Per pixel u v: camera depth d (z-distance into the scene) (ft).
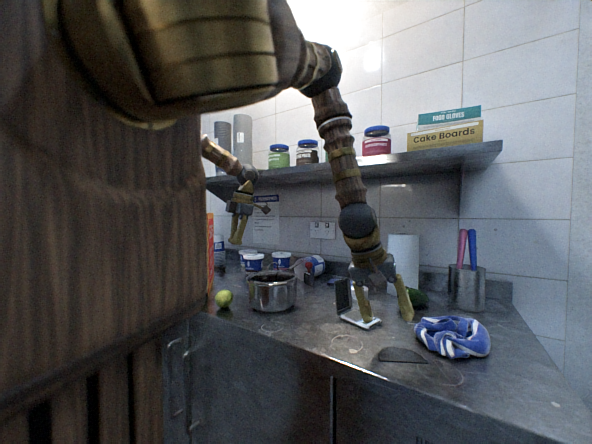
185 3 0.471
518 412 1.200
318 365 1.696
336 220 3.918
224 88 0.553
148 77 0.594
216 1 0.484
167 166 0.849
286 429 1.953
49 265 0.517
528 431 1.104
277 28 0.662
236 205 2.391
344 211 1.485
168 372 2.615
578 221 2.464
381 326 2.111
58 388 0.552
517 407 1.231
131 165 0.724
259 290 2.366
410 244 2.803
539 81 2.587
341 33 3.773
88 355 0.588
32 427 0.646
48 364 0.520
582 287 2.463
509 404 1.250
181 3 0.470
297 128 4.269
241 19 0.527
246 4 0.521
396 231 3.422
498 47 2.761
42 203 0.504
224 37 0.513
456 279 2.497
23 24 0.499
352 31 3.677
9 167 0.458
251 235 4.955
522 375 1.474
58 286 0.532
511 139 2.724
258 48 0.569
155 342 0.938
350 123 1.505
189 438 2.722
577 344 2.495
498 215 2.807
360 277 1.553
